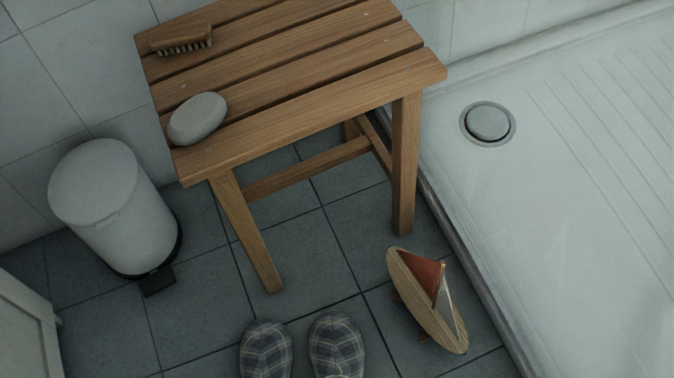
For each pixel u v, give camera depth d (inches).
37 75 33.04
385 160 38.40
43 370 34.26
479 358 36.84
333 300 40.32
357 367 35.43
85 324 41.43
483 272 37.50
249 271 42.26
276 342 37.15
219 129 26.85
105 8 31.32
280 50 29.06
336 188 45.07
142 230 38.33
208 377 38.38
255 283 41.70
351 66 27.91
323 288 40.89
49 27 30.68
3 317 31.87
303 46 29.02
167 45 29.18
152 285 41.07
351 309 39.82
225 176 27.46
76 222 34.59
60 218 34.96
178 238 43.40
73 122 37.46
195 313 40.99
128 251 38.89
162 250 41.58
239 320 40.34
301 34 29.51
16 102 33.95
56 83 34.19
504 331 35.99
